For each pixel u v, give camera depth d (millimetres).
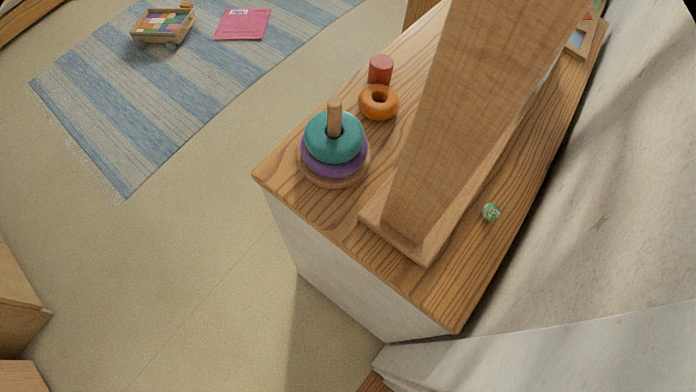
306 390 894
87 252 1013
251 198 1117
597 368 136
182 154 1175
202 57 1368
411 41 573
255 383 894
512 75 158
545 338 202
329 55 1395
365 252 417
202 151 1182
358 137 409
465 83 183
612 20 743
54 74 1332
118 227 1055
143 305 960
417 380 412
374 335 962
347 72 1357
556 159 535
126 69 1340
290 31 1446
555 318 230
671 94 237
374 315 687
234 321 959
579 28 620
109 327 925
